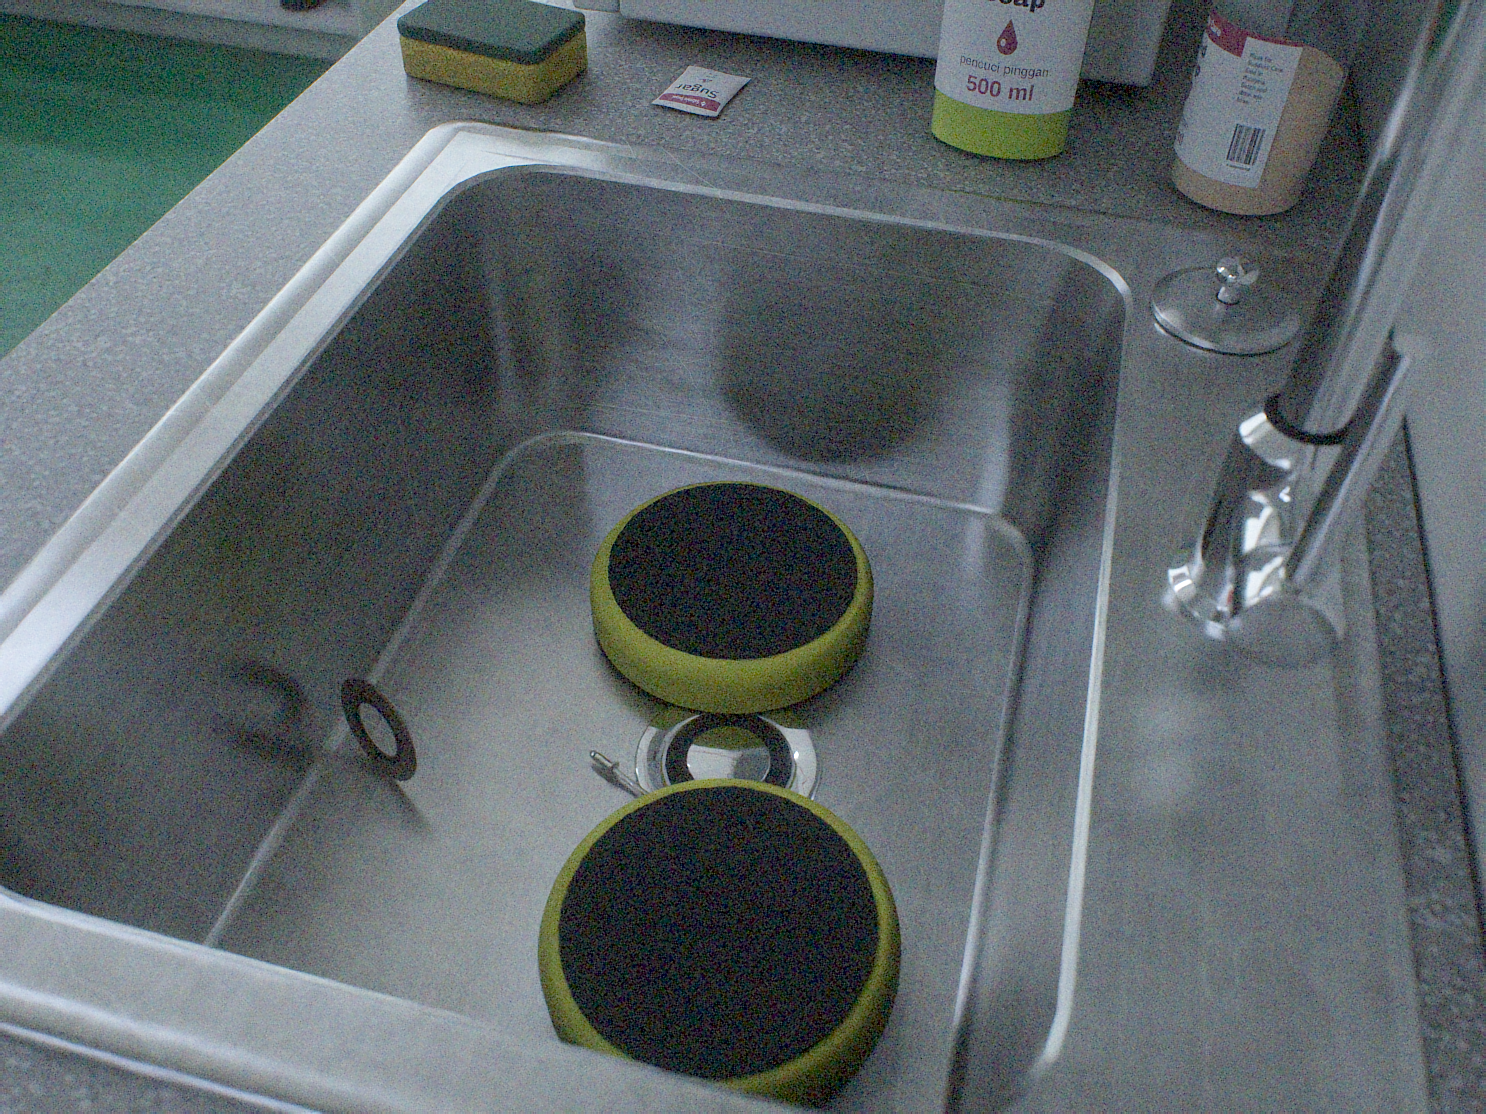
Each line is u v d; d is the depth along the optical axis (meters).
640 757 0.648
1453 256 0.565
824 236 0.700
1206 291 0.627
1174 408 0.576
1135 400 0.579
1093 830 0.419
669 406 0.795
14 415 0.557
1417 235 0.379
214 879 0.573
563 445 0.818
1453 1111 0.360
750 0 0.800
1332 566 0.416
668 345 0.768
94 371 0.579
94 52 2.861
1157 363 0.599
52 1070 0.359
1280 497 0.434
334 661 0.646
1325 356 0.412
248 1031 0.365
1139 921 0.397
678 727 0.663
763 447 0.796
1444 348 0.552
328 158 0.719
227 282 0.631
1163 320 0.618
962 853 0.615
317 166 0.713
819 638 0.664
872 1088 0.535
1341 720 0.453
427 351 0.693
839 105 0.779
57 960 0.379
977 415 0.745
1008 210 0.692
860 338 0.733
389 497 0.676
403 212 0.676
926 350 0.728
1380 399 0.351
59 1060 0.361
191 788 0.547
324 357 0.598
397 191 0.689
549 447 0.816
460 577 0.734
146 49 2.878
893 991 0.531
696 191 0.704
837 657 0.669
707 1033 0.511
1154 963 0.387
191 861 0.554
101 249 2.307
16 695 0.447
